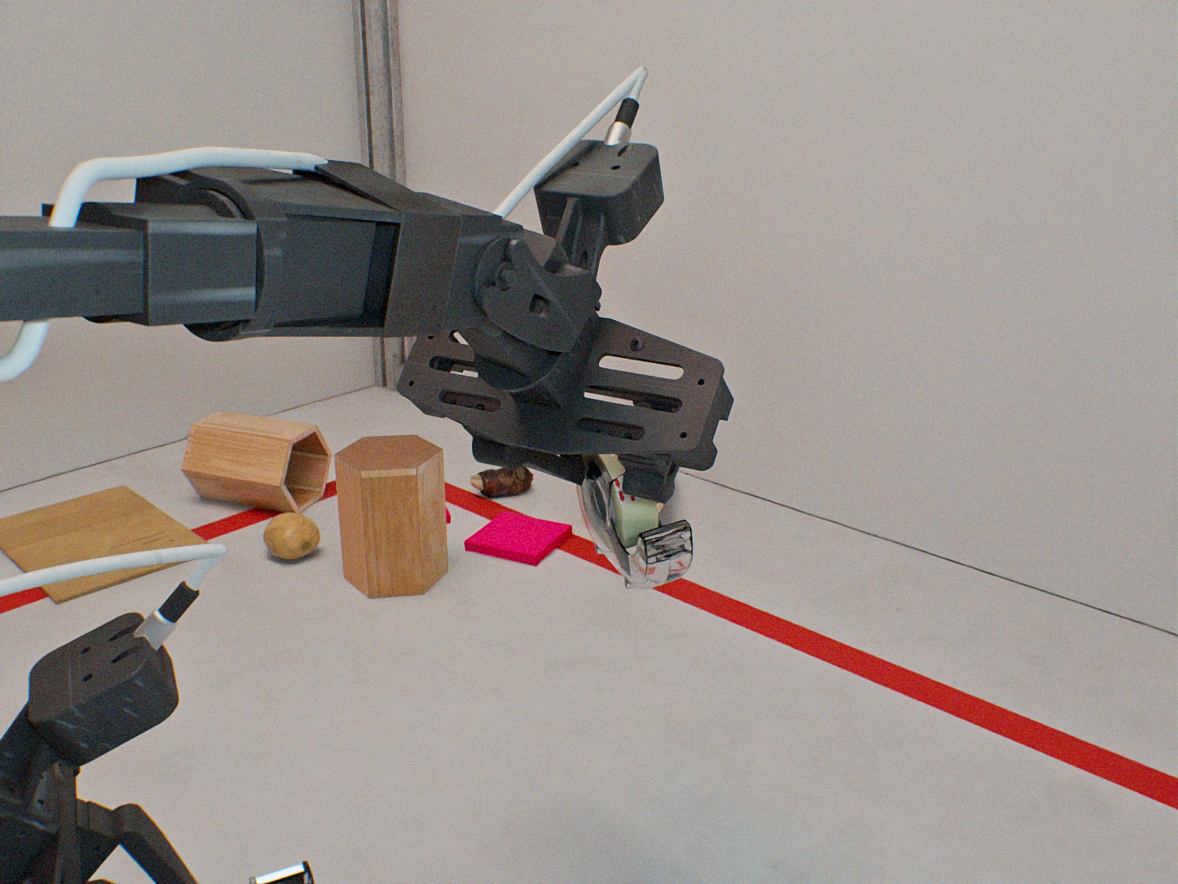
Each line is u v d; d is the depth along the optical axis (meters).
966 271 0.955
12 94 1.091
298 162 0.355
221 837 0.682
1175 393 0.866
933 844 0.680
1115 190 0.857
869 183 0.995
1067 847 0.677
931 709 0.814
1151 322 0.864
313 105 1.346
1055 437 0.940
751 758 0.759
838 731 0.788
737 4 1.038
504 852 0.672
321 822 0.696
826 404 1.087
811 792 0.726
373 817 0.701
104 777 0.735
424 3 1.321
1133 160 0.842
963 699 0.826
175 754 0.759
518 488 1.164
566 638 0.905
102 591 0.974
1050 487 0.955
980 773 0.744
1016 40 0.877
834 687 0.841
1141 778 0.739
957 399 0.992
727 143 1.085
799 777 0.740
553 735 0.783
